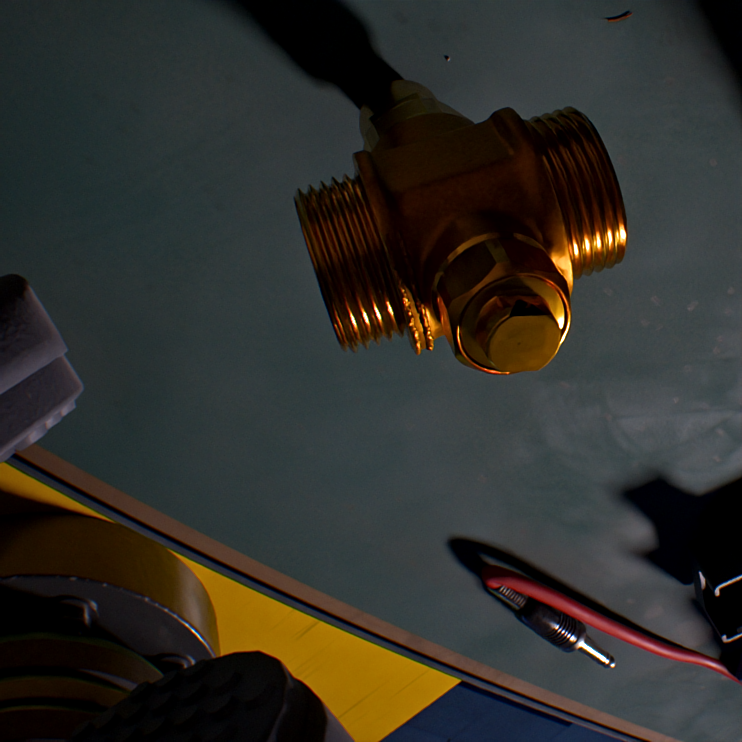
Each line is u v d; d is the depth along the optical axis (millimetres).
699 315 324
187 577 482
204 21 226
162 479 280
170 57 227
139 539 467
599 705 408
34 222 232
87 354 253
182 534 294
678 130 289
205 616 479
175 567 477
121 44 221
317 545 312
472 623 355
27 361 64
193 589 481
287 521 303
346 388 289
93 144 229
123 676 406
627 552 366
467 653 362
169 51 226
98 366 256
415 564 331
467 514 328
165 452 276
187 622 453
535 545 347
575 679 393
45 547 425
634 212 296
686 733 445
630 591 378
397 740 1706
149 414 269
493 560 343
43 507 445
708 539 368
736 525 371
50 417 65
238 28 230
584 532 352
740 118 294
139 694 85
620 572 370
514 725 1801
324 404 288
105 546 445
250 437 284
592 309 307
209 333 264
